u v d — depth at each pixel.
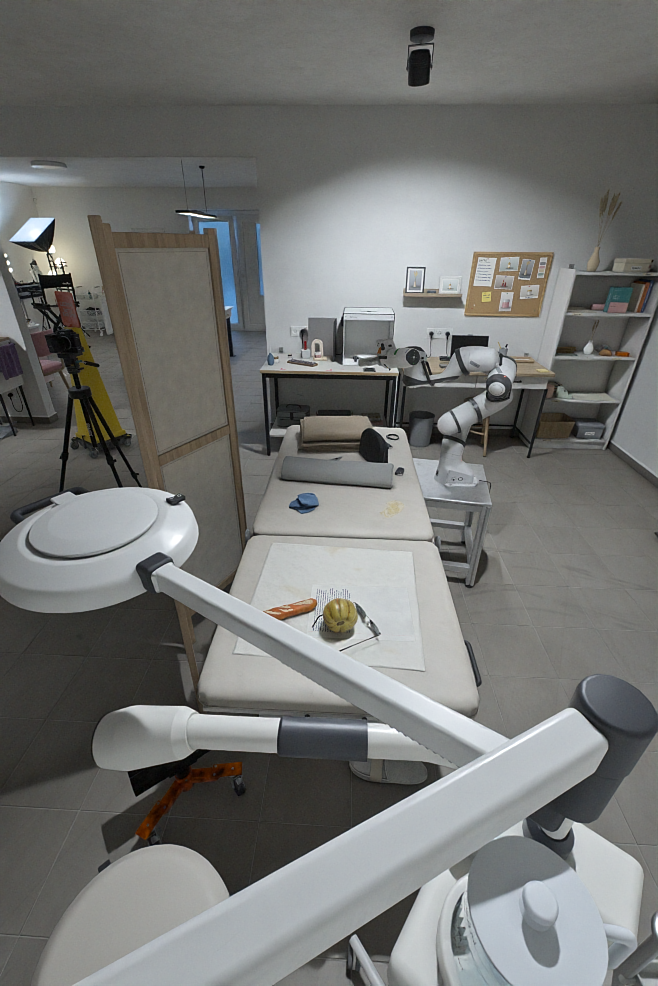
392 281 3.663
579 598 2.317
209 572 2.012
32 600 0.444
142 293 1.359
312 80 2.651
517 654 1.996
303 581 1.381
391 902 0.157
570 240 3.455
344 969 1.126
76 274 8.689
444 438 2.227
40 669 1.906
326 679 0.333
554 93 2.839
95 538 0.485
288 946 0.136
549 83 2.665
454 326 3.815
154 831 1.313
